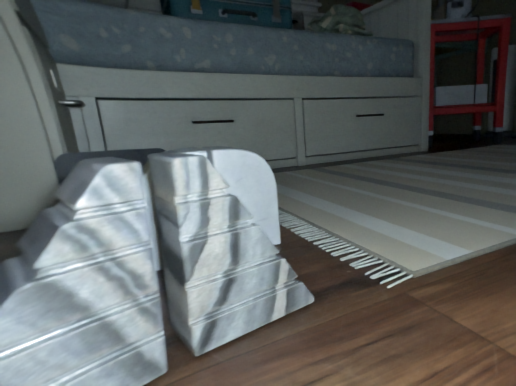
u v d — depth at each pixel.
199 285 0.303
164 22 1.196
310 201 0.826
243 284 0.326
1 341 0.230
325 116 1.507
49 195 0.741
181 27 1.221
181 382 0.284
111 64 1.140
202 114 1.258
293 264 0.491
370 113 1.624
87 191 0.241
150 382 0.287
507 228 0.584
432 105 1.958
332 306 0.379
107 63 1.135
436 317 0.352
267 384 0.275
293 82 1.415
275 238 0.563
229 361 0.303
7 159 0.710
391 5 1.892
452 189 0.888
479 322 0.342
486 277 0.432
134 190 0.259
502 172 1.090
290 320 0.357
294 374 0.284
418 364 0.289
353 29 1.655
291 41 1.421
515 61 2.409
